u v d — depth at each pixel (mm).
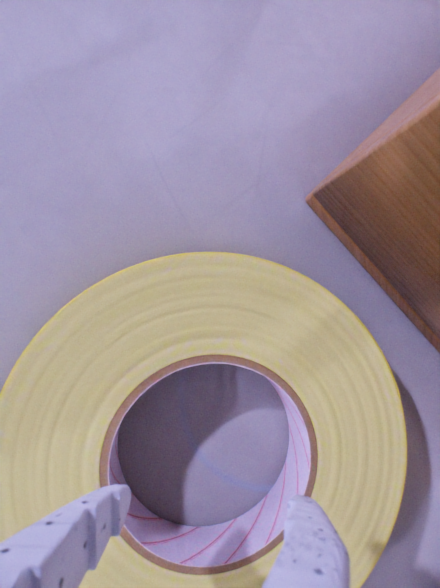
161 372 127
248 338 132
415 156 96
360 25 164
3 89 141
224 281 130
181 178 152
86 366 123
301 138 160
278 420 158
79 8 146
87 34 146
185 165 152
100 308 124
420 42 168
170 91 151
